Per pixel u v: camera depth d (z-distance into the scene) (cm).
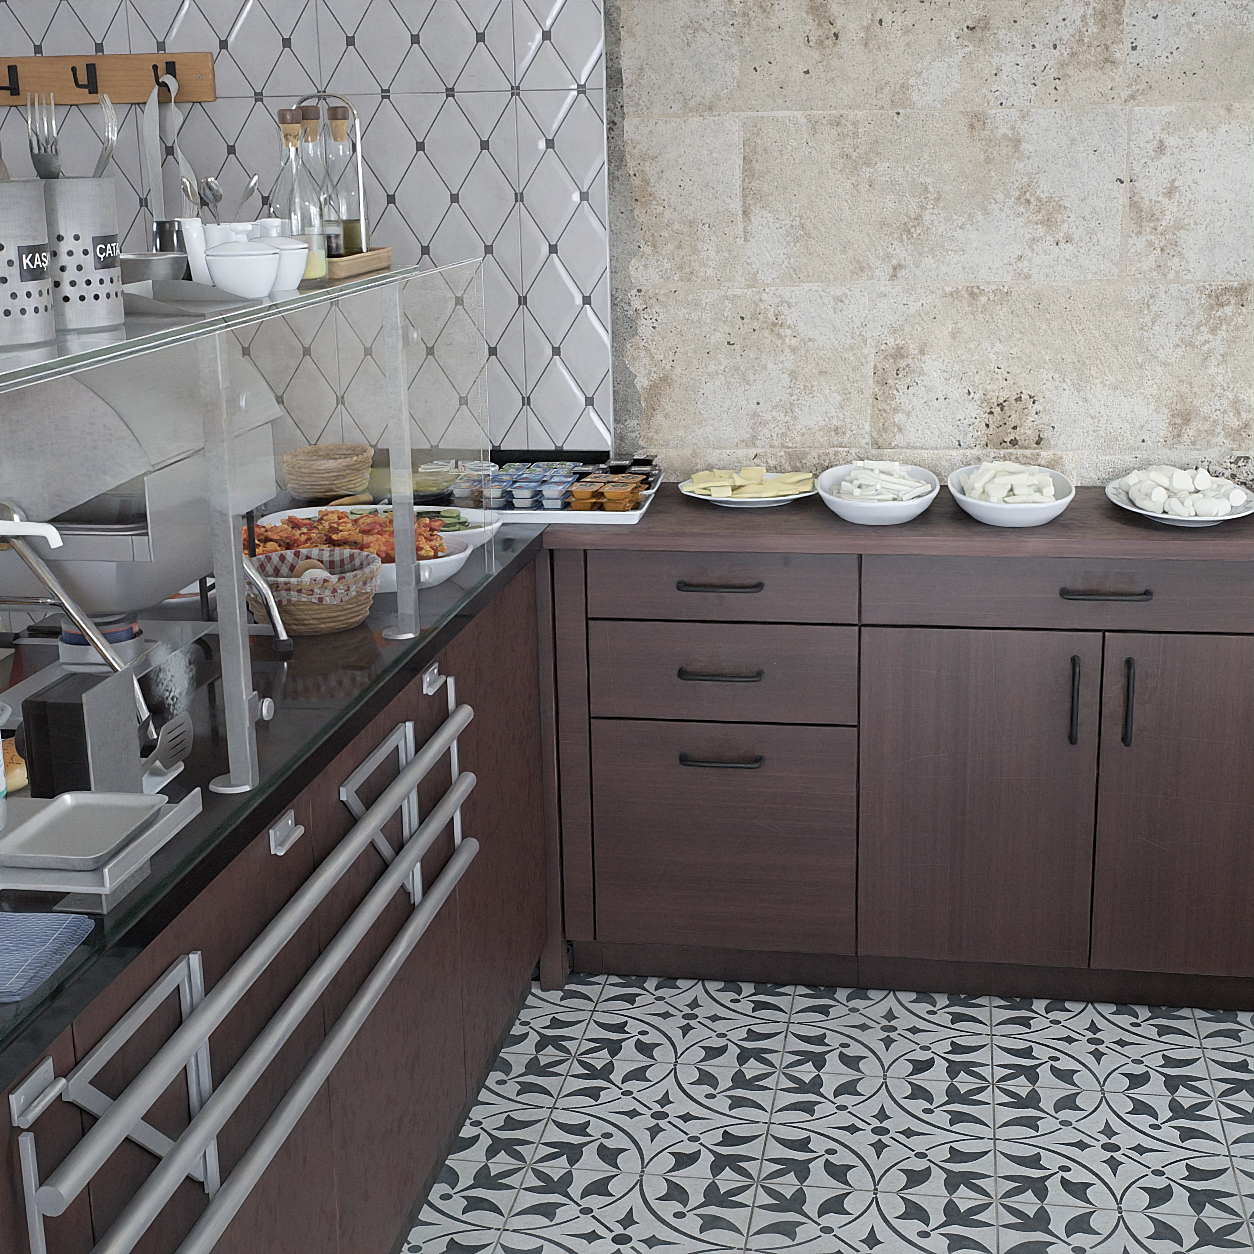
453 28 327.2
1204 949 305.6
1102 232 318.8
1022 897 308.6
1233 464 324.9
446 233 336.6
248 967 174.4
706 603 305.1
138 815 119.6
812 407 334.6
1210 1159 269.7
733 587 299.9
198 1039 162.2
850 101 320.3
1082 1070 295.5
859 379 332.0
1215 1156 270.5
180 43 336.0
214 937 176.1
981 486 305.3
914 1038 306.9
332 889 209.5
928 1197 261.5
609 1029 312.1
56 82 339.7
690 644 307.3
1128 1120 280.6
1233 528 293.1
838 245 326.9
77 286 158.4
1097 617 294.8
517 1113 286.0
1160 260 318.4
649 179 329.4
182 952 168.8
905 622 300.3
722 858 315.9
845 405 333.6
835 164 323.5
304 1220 203.1
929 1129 279.1
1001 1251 248.8
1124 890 305.4
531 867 309.6
